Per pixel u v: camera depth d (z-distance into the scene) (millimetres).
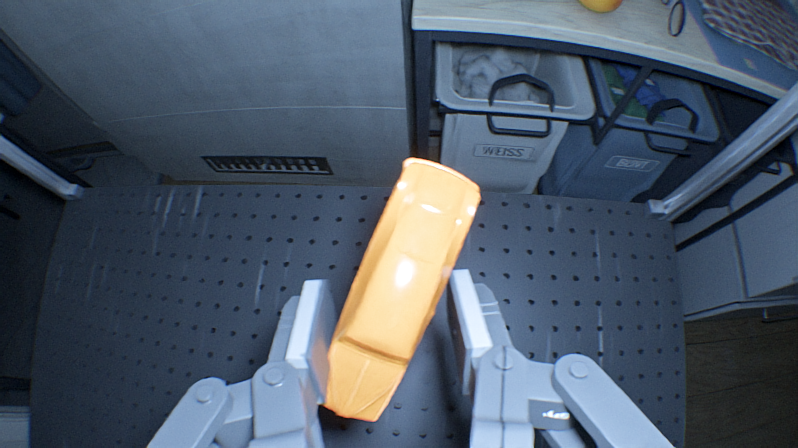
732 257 804
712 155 604
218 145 1060
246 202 392
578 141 690
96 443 298
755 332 1036
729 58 331
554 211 376
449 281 119
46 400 312
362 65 720
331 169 1176
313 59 707
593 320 336
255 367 332
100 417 310
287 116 908
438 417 313
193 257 372
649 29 345
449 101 539
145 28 584
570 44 365
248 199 393
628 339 327
